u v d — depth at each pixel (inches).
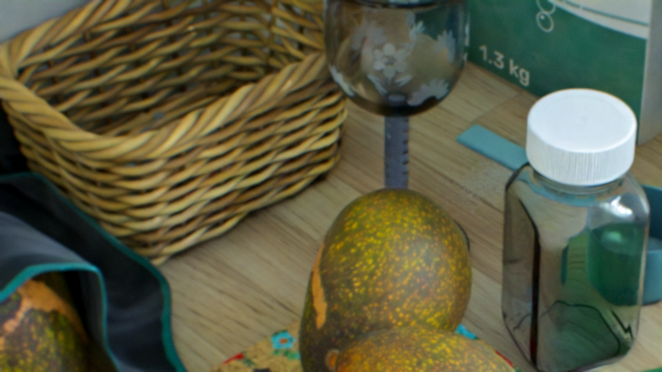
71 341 31.34
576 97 31.36
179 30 37.18
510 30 39.32
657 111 38.46
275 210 36.76
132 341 33.24
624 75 37.71
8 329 30.49
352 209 32.09
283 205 36.88
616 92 38.12
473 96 39.87
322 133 36.32
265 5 37.47
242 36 38.14
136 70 36.83
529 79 39.73
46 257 30.21
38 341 30.80
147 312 33.79
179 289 34.91
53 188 34.41
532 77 39.63
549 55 38.90
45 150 34.13
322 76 34.95
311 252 35.83
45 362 30.95
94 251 35.04
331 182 37.48
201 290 34.91
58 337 31.08
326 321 31.54
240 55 40.61
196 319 34.30
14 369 30.72
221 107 33.41
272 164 35.74
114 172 32.98
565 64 38.70
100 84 36.32
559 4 37.90
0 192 36.06
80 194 34.06
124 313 34.15
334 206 36.91
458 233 32.32
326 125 36.06
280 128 35.10
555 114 30.98
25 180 34.78
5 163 35.79
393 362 29.35
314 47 36.96
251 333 34.06
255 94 33.72
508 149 36.29
